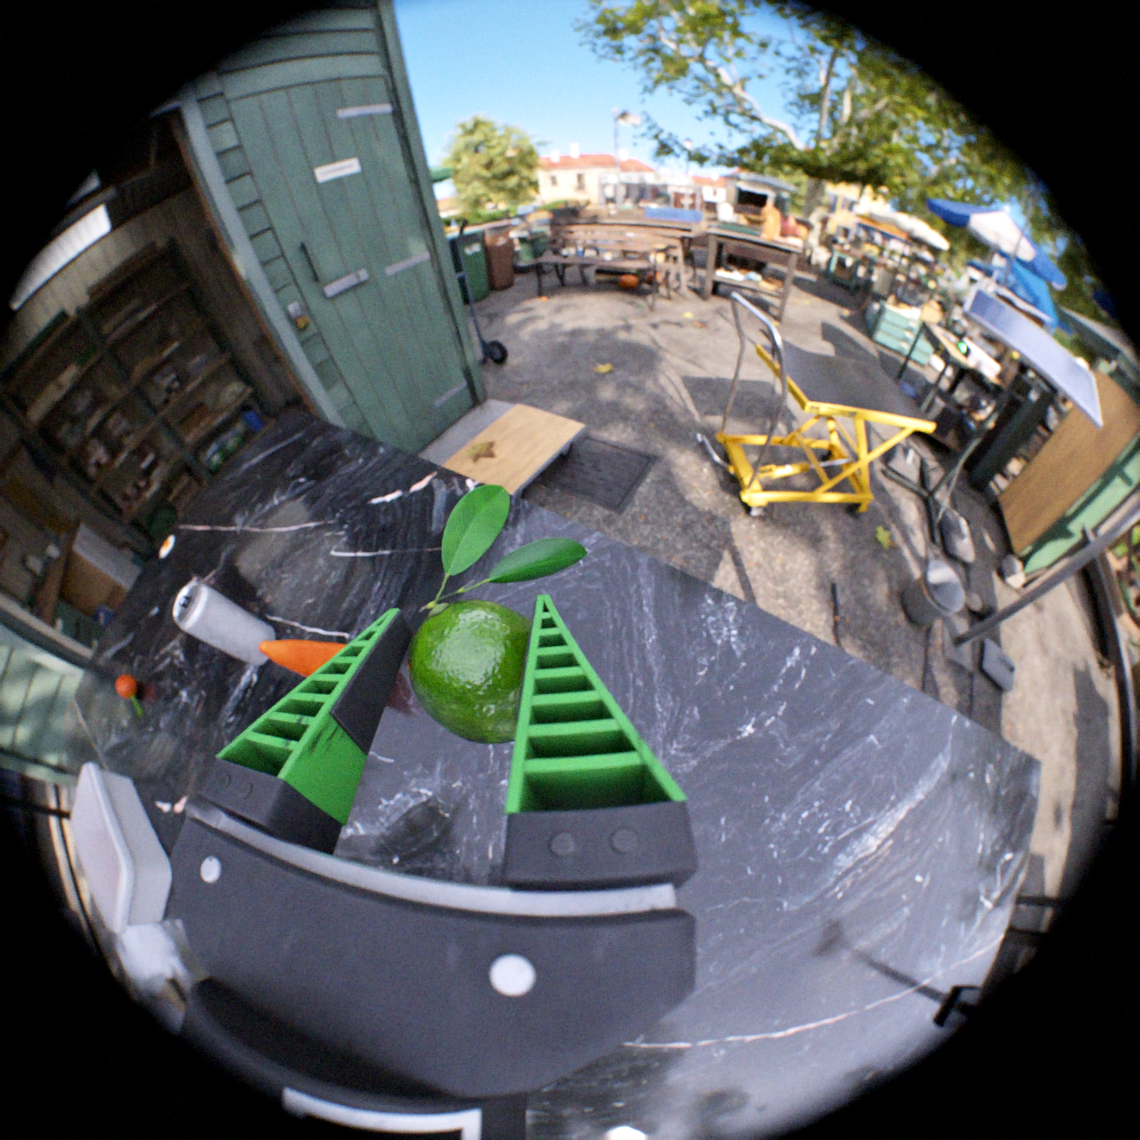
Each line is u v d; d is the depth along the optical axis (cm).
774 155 302.0
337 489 56.1
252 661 36.4
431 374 168.2
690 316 279.6
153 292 100.4
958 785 20.6
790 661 33.5
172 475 185.4
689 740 30.8
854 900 17.9
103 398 102.7
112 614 98.4
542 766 5.9
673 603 38.9
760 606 122.8
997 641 91.8
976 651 93.1
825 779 26.1
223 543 53.5
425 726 33.7
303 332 99.1
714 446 172.0
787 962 16.0
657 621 37.9
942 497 142.0
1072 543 64.4
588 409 197.2
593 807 6.8
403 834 27.4
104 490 128.2
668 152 510.1
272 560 48.9
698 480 159.4
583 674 8.1
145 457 148.4
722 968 17.3
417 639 11.3
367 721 9.0
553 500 159.9
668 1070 10.3
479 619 11.4
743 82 293.9
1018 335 48.9
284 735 7.6
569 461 173.8
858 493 134.9
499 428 170.3
